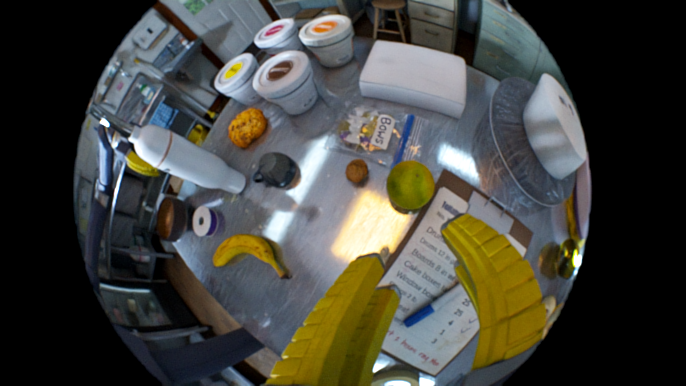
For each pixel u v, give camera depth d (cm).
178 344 107.6
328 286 31.9
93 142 66.6
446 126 32.7
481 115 31.0
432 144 32.8
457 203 29.0
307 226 35.5
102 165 27.7
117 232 91.5
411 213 31.2
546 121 14.1
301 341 7.4
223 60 169.3
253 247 33.8
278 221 37.3
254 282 35.7
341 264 32.3
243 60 39.7
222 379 92.8
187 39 116.0
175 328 104.2
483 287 5.1
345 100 39.9
